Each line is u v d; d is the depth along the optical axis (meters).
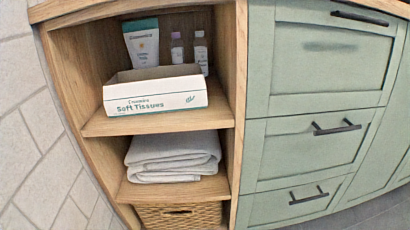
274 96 0.338
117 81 0.459
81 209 0.337
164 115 0.389
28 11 0.205
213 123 0.362
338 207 0.596
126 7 0.246
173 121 0.366
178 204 0.520
